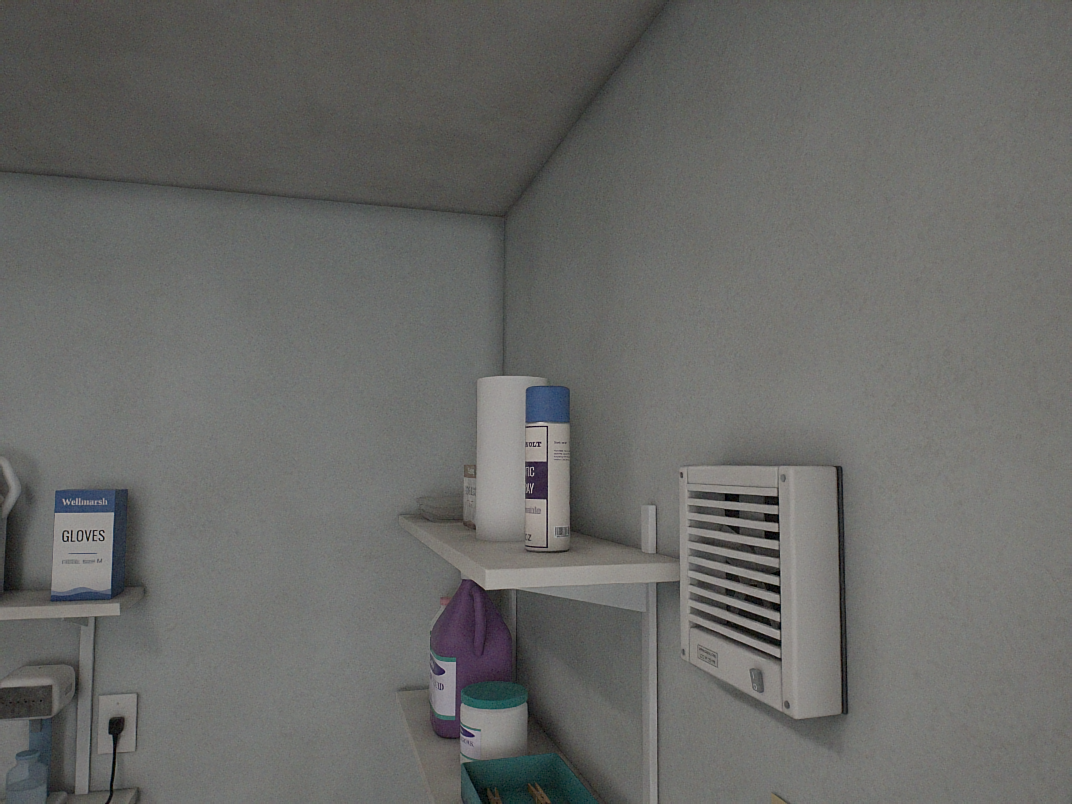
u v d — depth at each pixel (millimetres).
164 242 1594
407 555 1689
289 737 1591
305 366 1657
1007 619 466
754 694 645
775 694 616
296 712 1599
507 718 1192
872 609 581
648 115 1012
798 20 691
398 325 1722
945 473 516
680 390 903
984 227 490
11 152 1422
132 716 1504
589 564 841
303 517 1633
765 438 728
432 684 1404
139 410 1557
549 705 1369
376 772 1636
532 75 1147
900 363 560
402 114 1276
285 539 1619
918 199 546
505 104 1241
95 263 1553
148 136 1358
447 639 1364
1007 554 467
